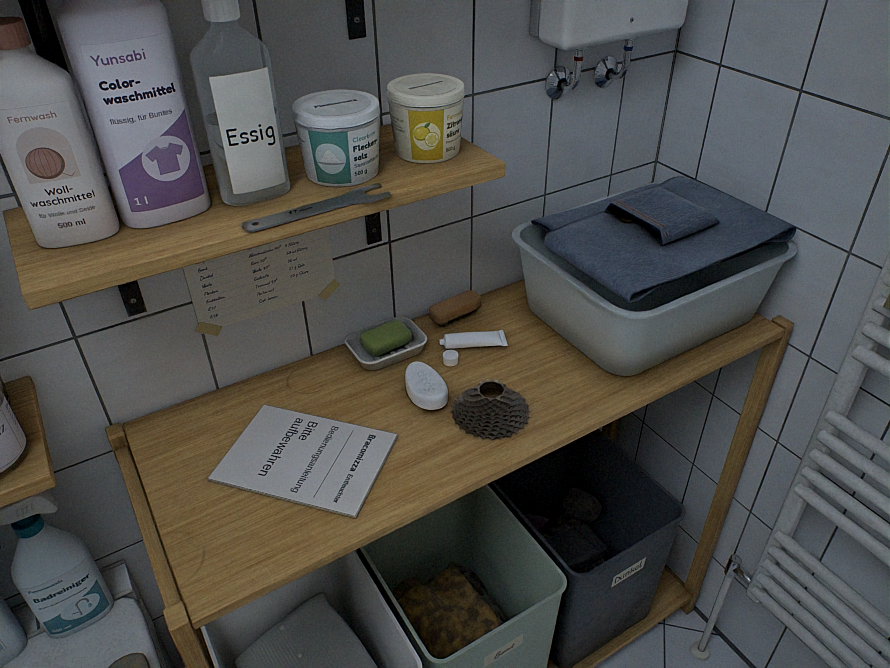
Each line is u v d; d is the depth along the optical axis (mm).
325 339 1133
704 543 1539
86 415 974
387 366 1101
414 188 828
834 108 1015
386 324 1126
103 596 1048
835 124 1021
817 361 1179
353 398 1042
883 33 926
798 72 1043
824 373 1173
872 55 947
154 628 1226
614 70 1152
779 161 1119
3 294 835
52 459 981
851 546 1241
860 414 1140
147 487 909
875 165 991
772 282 1204
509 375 1082
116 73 657
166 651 1292
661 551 1420
